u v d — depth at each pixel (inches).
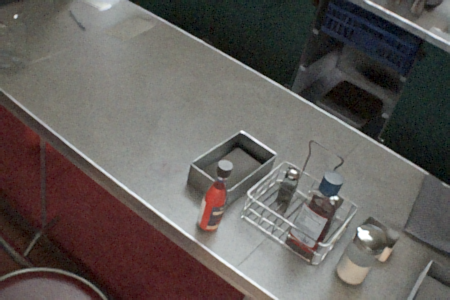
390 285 42.63
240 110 57.54
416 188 53.74
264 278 40.60
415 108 98.80
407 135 102.15
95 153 47.30
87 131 49.36
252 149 50.73
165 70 60.48
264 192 47.92
